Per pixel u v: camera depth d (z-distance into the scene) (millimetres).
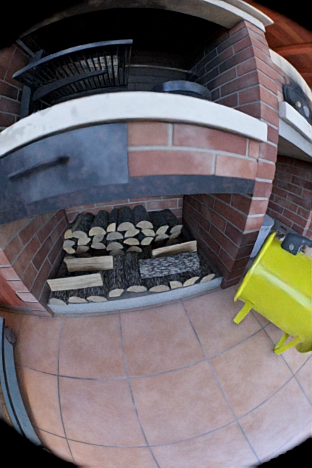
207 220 817
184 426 157
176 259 664
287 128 330
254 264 408
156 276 646
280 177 898
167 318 587
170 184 355
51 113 157
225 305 633
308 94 277
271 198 1050
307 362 236
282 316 321
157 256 731
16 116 215
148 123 261
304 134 332
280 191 935
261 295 390
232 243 613
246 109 336
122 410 207
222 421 153
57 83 245
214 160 354
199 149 328
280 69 202
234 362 374
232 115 261
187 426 156
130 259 747
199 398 262
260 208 494
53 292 504
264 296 380
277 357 333
